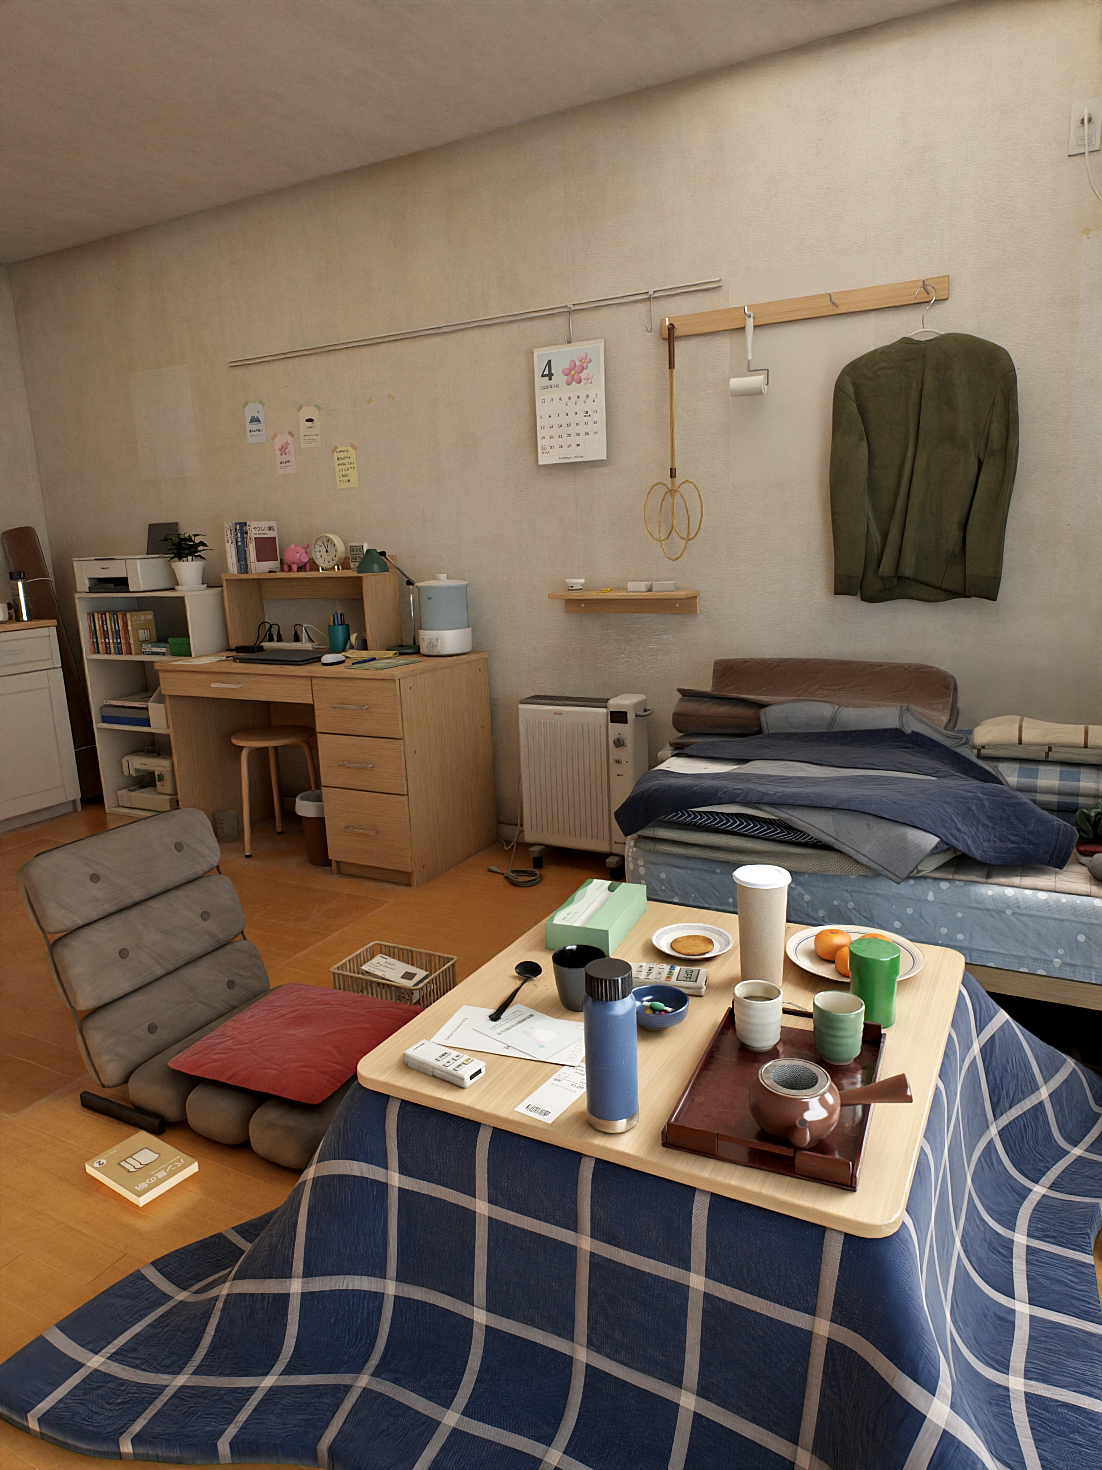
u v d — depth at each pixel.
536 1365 1.221
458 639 3.286
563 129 2.940
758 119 2.674
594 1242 1.181
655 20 2.431
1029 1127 1.627
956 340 2.476
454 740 3.271
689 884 2.124
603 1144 1.165
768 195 2.702
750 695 2.549
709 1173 1.105
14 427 4.317
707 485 2.954
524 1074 1.323
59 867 1.967
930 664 2.752
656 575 3.093
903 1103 1.130
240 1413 1.222
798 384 2.767
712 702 2.568
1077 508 2.501
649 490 2.977
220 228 3.641
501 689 3.464
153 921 2.105
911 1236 1.052
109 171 3.252
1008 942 1.827
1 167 3.180
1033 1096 1.638
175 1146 1.827
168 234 3.769
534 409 3.177
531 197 3.033
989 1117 1.588
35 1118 1.936
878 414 2.616
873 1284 1.009
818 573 2.849
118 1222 1.626
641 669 3.186
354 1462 1.151
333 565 3.528
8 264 4.238
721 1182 1.092
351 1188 1.311
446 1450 1.161
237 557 3.687
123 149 3.078
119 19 2.324
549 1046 1.388
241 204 3.572
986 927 1.840
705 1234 1.103
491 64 2.623
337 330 3.484
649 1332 1.151
